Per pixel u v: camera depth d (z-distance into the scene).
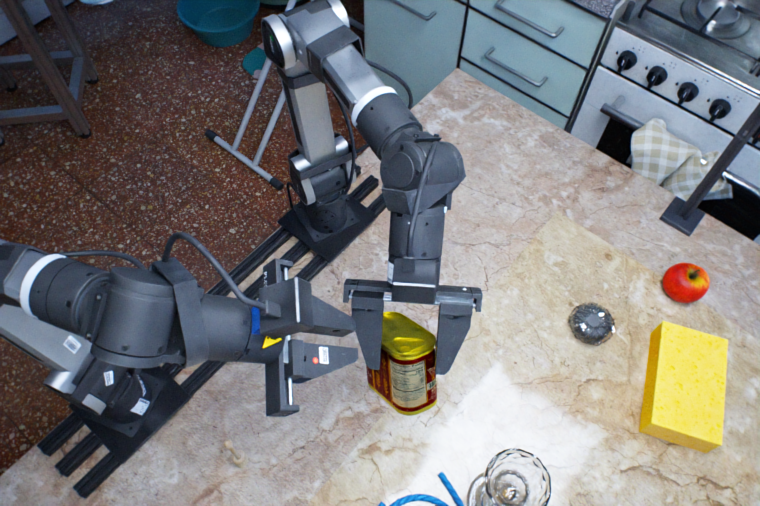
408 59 1.850
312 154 0.933
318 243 1.081
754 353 1.013
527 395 0.973
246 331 0.549
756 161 1.278
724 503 0.895
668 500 0.897
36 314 0.521
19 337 0.715
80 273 0.517
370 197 1.165
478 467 0.918
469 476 0.911
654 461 0.925
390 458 0.923
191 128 2.262
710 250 1.112
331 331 0.643
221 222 2.056
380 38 1.872
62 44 2.478
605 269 1.090
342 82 0.677
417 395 0.696
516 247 1.112
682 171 1.304
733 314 1.049
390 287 0.659
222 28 2.527
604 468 0.919
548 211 1.152
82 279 0.512
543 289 1.068
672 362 0.951
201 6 2.542
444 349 0.674
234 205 2.091
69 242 2.011
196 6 2.523
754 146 1.282
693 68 1.243
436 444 0.934
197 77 2.392
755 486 0.908
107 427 0.917
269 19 0.724
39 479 0.904
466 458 0.924
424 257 0.637
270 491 0.899
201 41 2.494
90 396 0.792
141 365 0.501
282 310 0.521
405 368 0.681
